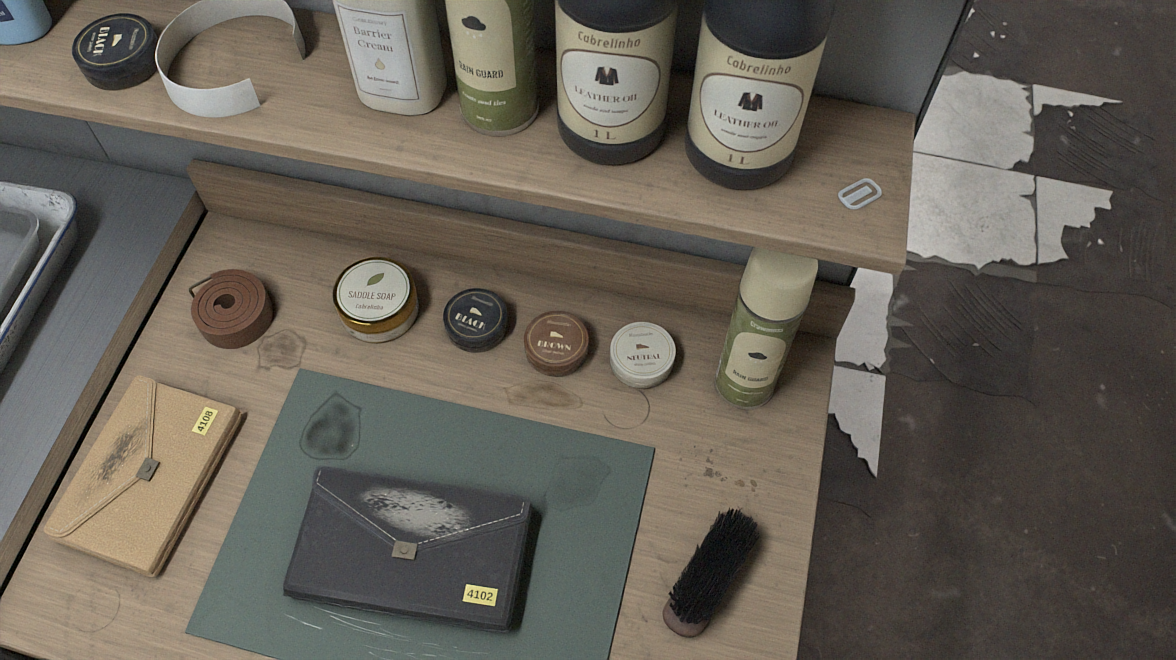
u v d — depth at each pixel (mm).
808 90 665
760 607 906
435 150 760
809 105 784
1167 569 1780
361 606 881
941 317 2089
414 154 758
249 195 1105
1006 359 2032
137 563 904
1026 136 2360
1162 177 2301
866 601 1759
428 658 879
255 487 968
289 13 820
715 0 612
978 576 1781
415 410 1013
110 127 1097
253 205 1121
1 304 1024
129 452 961
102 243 1086
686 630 881
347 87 798
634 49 646
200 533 947
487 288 1098
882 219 722
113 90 800
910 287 2131
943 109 2408
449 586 881
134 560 905
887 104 787
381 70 738
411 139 767
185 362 1050
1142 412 1957
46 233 1091
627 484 968
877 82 770
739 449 992
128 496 939
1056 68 2493
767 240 719
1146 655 1696
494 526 908
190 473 952
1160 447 1914
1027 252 2173
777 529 946
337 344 1061
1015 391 1992
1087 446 1918
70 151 1163
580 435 997
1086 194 2263
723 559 899
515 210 1044
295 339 1064
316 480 932
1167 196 2269
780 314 850
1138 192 2276
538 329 1039
